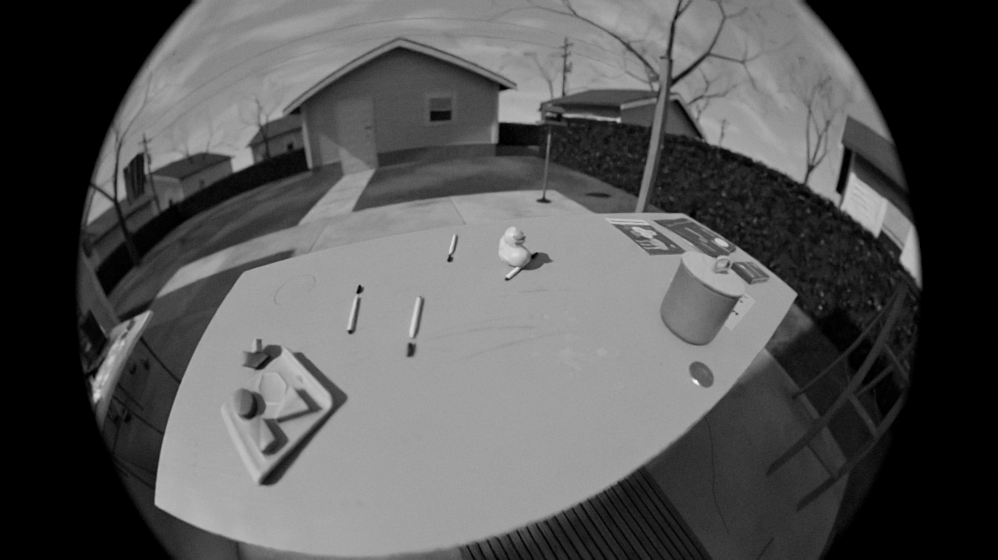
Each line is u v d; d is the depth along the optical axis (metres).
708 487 0.649
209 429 0.190
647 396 0.321
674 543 0.486
